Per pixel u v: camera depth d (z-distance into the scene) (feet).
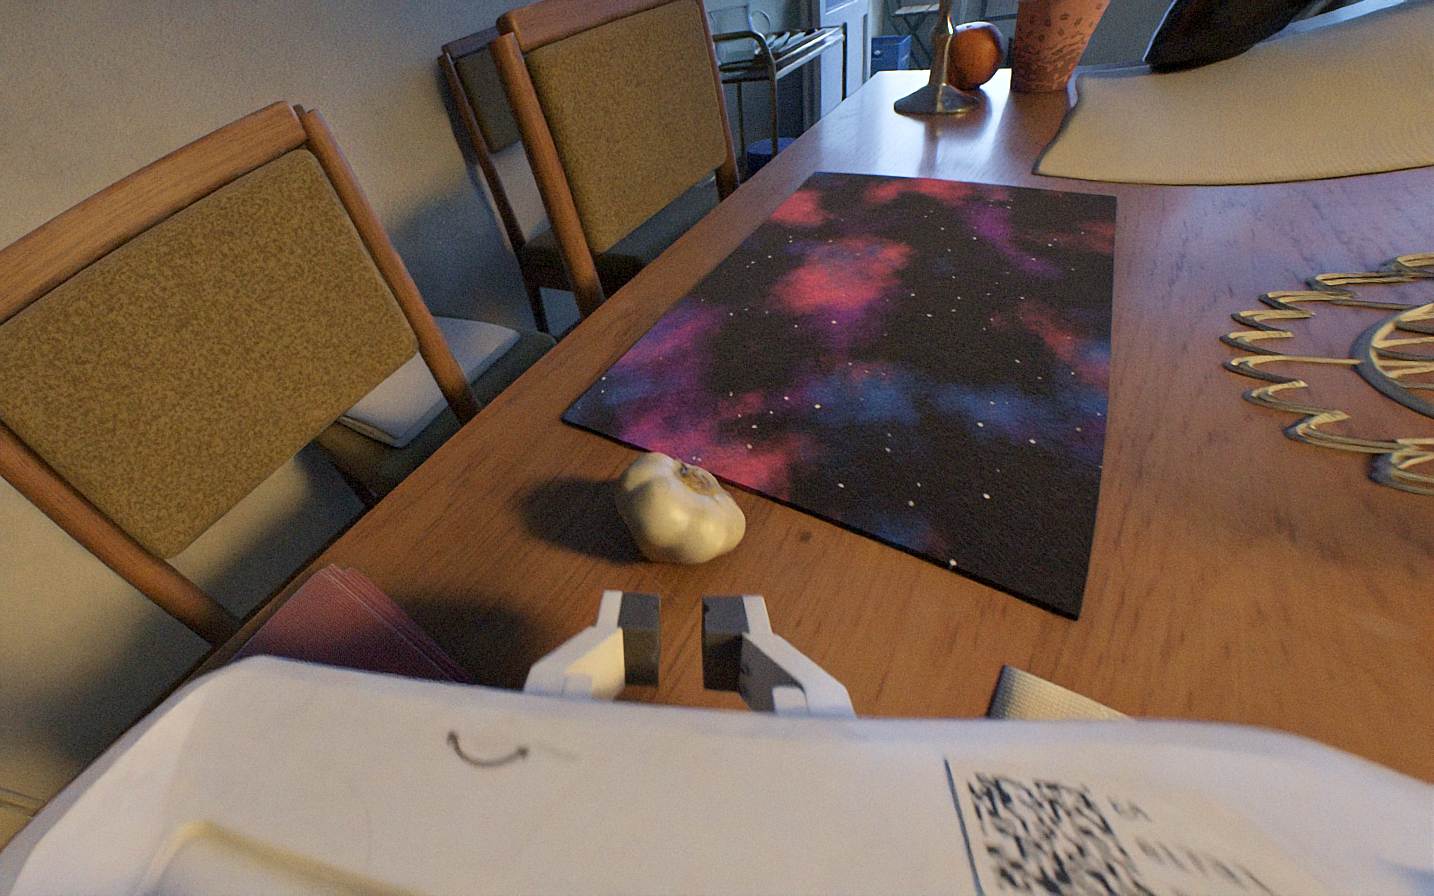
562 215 1.692
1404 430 0.453
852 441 0.684
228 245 1.228
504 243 4.552
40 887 0.178
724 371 0.866
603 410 0.889
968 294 0.816
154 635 3.490
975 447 0.611
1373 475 0.431
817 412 0.740
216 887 0.203
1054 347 0.675
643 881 0.184
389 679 0.320
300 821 0.227
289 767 0.258
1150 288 0.700
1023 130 1.251
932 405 0.680
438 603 0.720
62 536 2.868
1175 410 0.546
